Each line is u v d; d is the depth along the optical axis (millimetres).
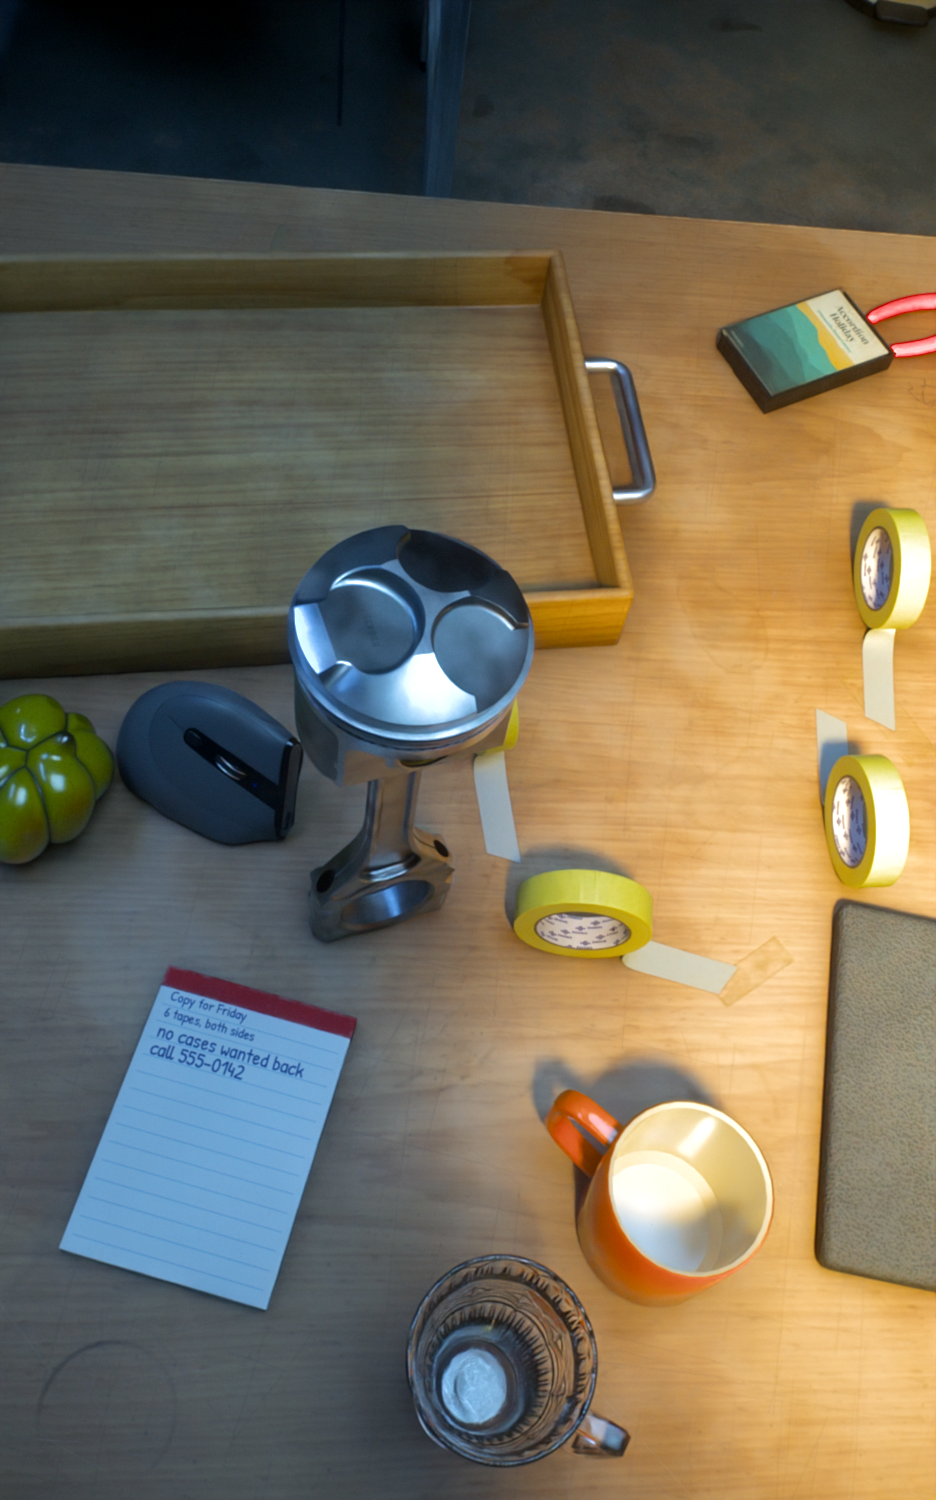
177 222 1057
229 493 935
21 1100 748
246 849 827
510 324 1033
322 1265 725
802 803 882
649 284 1079
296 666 555
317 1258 727
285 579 908
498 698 555
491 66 2413
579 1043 794
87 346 980
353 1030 775
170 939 797
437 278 1010
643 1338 725
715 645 931
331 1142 754
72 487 924
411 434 975
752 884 852
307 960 800
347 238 1068
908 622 914
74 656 850
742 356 1037
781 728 906
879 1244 740
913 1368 732
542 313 1040
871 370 1052
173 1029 765
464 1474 688
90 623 826
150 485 931
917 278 1113
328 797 849
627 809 866
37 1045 762
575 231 1097
